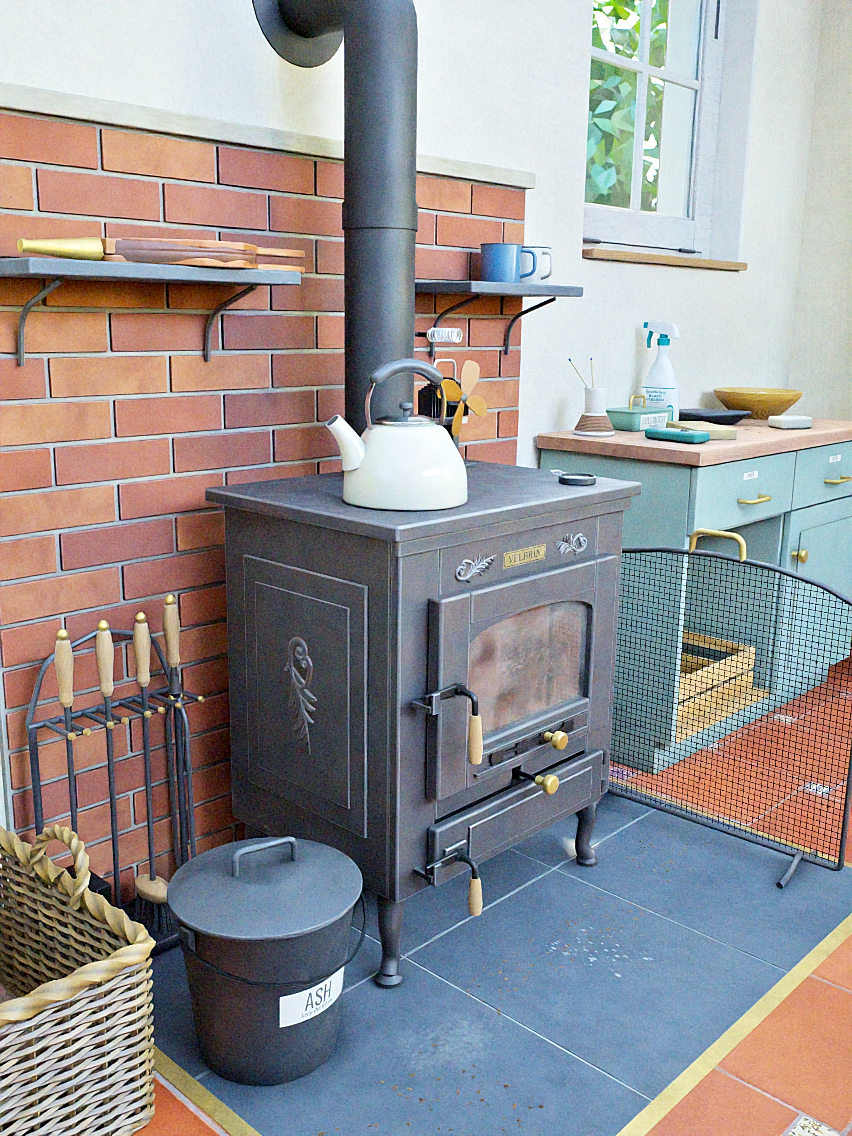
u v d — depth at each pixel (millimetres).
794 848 2087
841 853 2018
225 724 2048
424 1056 1553
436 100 2200
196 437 1886
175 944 1812
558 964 1780
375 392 1869
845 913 1947
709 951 1823
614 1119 1437
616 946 1833
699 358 3129
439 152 2230
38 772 1720
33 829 1782
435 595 1609
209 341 1857
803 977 1761
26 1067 1262
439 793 1647
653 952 1818
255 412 1971
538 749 1806
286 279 1751
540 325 2567
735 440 2510
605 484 1909
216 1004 1458
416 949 1819
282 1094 1473
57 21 1610
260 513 1750
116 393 1760
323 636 1671
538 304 2364
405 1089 1486
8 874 1653
